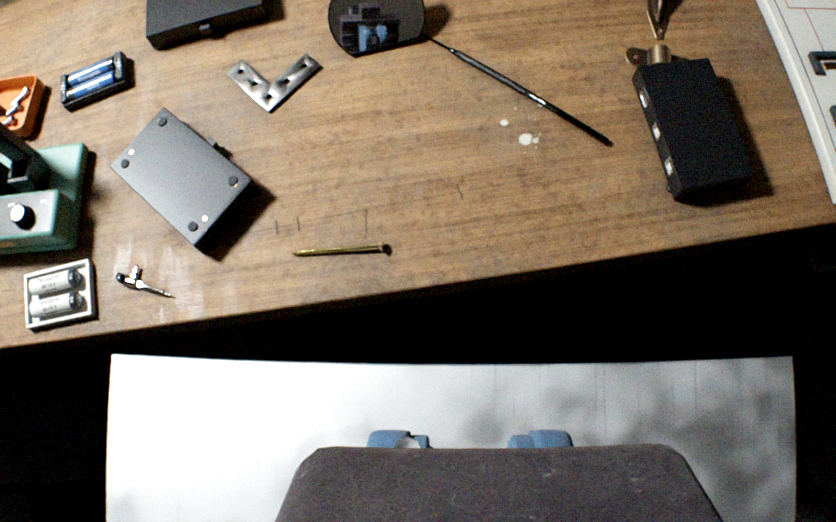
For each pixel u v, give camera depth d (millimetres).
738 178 493
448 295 1222
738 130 532
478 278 506
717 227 510
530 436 115
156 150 516
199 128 547
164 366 498
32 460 978
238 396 490
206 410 488
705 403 477
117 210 531
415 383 489
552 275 531
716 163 496
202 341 1214
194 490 472
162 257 519
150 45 574
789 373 479
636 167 525
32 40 587
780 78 545
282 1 579
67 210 507
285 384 492
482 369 490
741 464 463
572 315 926
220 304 507
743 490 457
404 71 554
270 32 570
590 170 525
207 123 548
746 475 460
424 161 532
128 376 496
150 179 510
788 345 1366
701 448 468
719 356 1368
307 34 568
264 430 483
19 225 478
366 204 524
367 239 517
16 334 506
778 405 473
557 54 554
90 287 507
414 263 510
